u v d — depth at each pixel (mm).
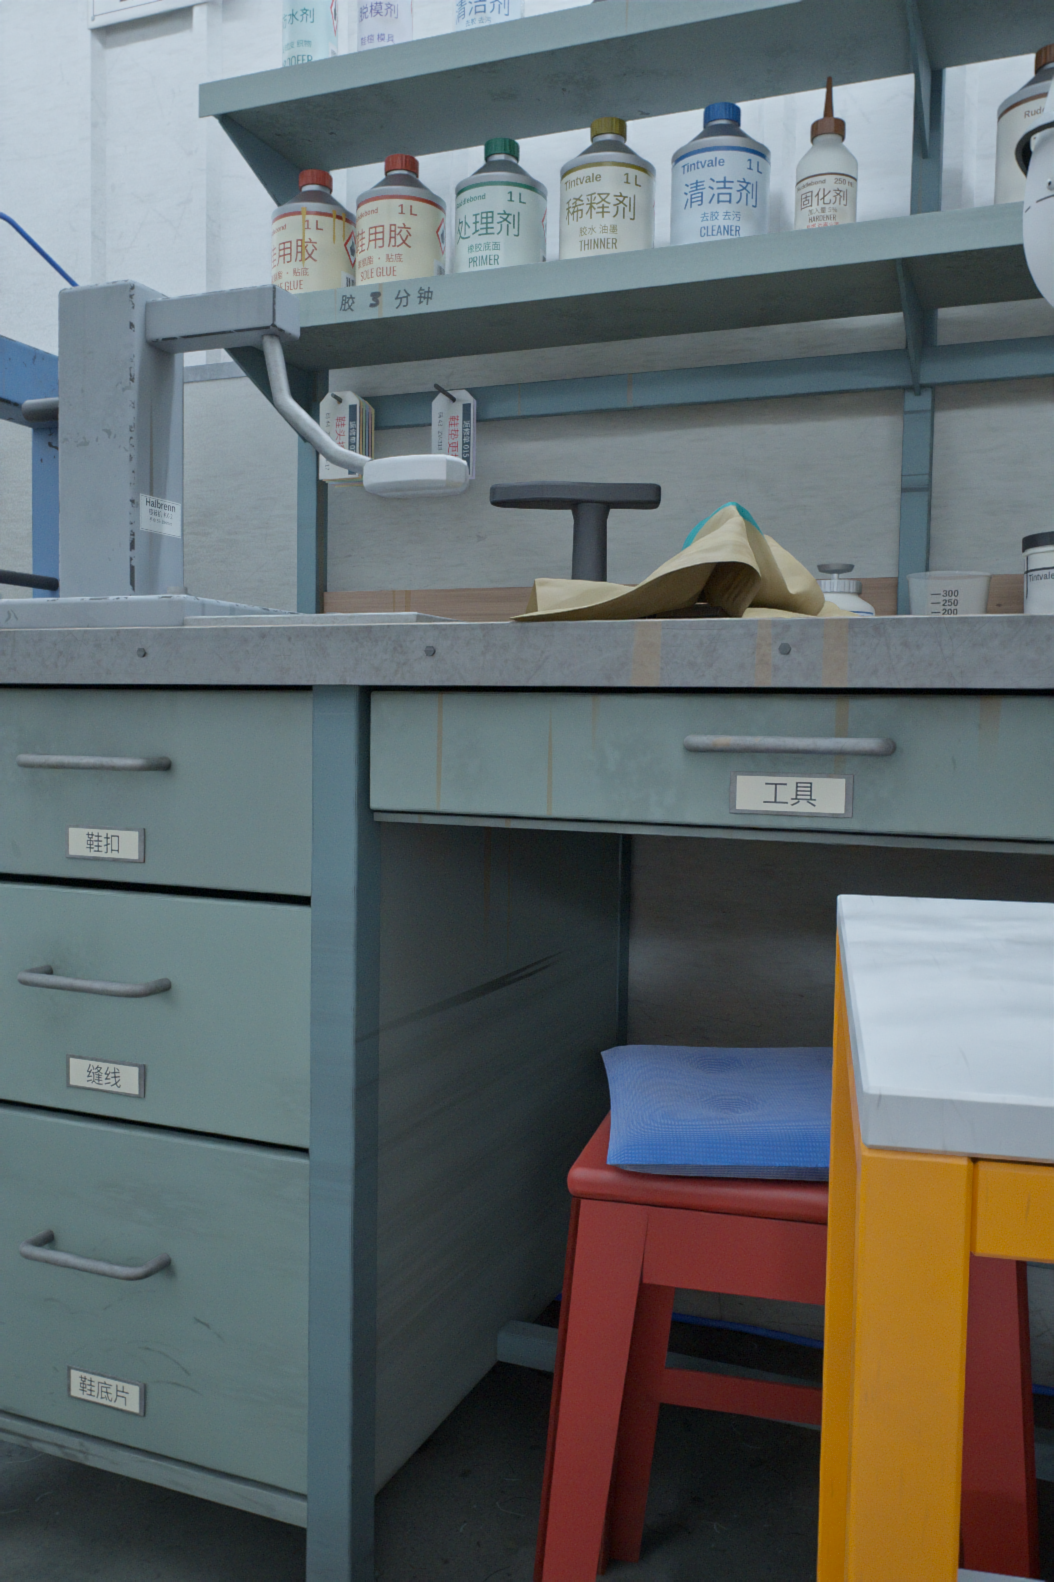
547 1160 1368
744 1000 1575
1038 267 439
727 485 1553
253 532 1807
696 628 836
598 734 898
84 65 1878
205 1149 1040
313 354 1620
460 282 1392
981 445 1443
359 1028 986
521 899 1276
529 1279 1334
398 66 1407
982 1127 321
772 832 877
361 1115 993
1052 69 1238
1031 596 1286
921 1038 379
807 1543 1175
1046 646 758
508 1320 1276
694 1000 1598
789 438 1523
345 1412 998
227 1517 1199
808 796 843
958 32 1318
